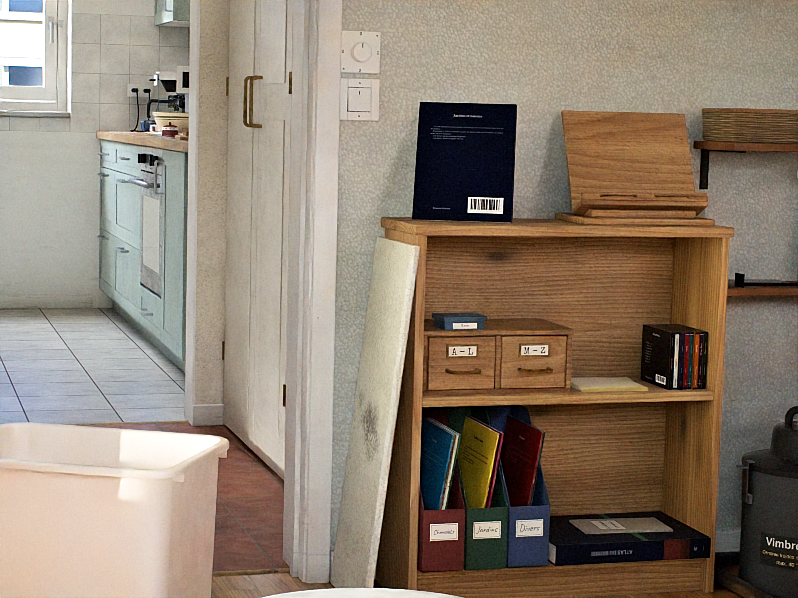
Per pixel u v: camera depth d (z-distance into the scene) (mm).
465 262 3730
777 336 3995
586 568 3643
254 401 5072
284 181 4671
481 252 3738
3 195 8622
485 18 3705
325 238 3642
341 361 3697
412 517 3512
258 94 4995
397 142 3679
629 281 3847
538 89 3758
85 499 2488
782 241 3971
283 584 3705
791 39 3921
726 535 4000
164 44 8769
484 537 3540
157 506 2473
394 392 3446
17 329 7865
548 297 3795
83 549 2500
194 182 5490
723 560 3945
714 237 3636
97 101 8704
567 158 3717
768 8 3896
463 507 3526
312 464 3692
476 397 3528
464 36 3696
